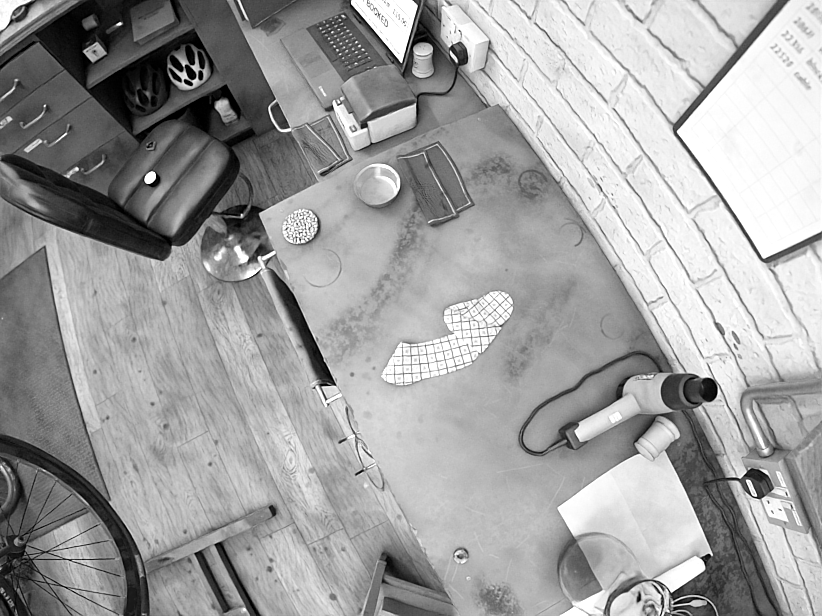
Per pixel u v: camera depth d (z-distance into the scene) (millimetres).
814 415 437
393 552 1533
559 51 594
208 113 1861
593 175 692
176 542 1531
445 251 785
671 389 551
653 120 500
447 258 782
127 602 694
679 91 432
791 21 255
